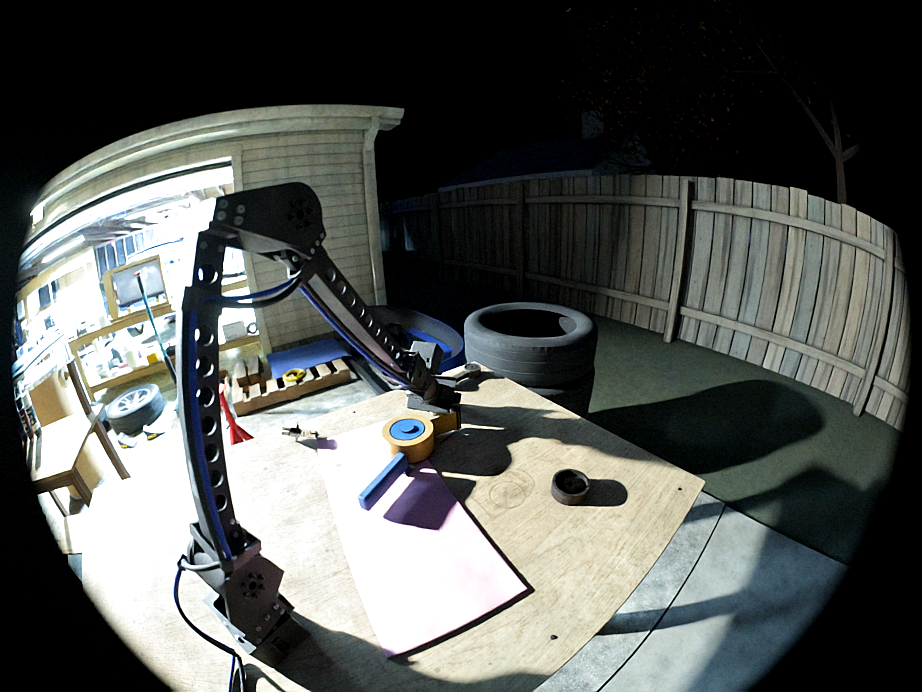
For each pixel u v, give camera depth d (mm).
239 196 216
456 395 775
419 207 6812
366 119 2661
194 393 198
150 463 1501
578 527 462
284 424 2050
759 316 2346
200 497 194
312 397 2393
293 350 2944
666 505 471
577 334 1260
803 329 1958
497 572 397
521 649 287
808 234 1696
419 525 483
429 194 6440
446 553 432
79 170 1041
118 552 292
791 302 2027
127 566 276
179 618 242
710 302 2770
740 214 2215
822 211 1486
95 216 2308
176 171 2143
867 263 1161
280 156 2542
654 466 566
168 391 2442
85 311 3575
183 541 384
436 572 401
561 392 1259
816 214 1556
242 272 3082
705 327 2880
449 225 6156
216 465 237
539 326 1801
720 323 2693
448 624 324
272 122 2166
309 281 372
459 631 317
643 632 745
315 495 542
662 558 1023
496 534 466
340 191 3034
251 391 2235
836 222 1382
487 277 5675
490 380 945
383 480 525
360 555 424
